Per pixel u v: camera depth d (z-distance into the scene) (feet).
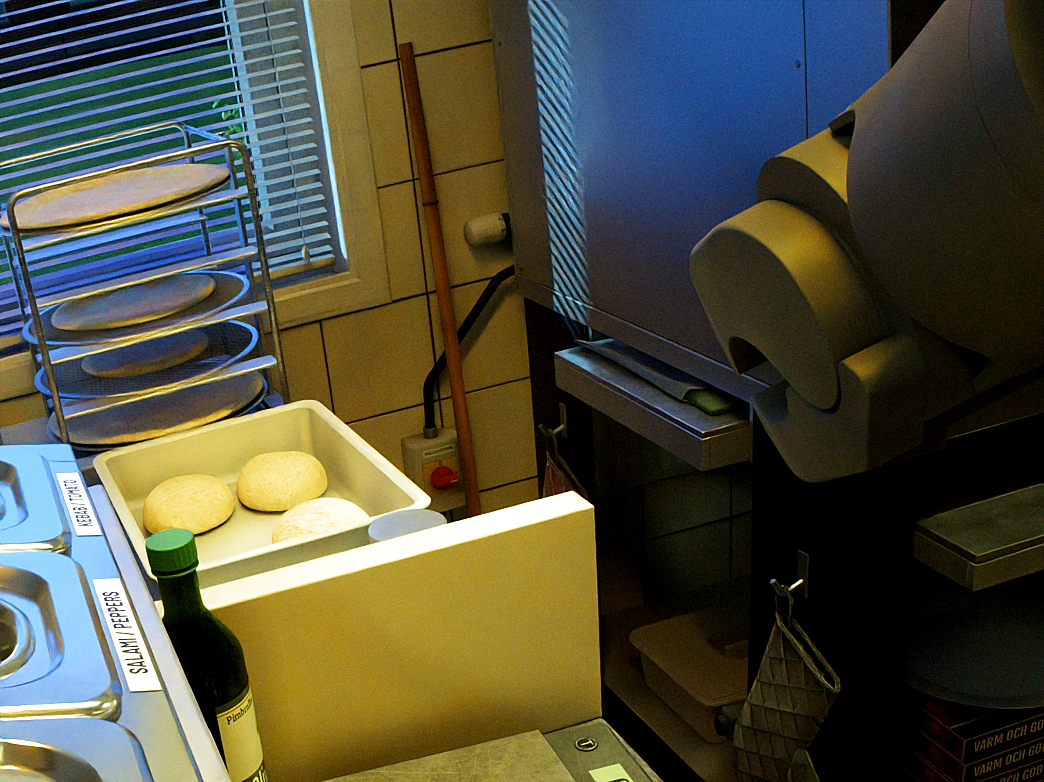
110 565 2.210
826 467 0.902
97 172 4.937
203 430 5.203
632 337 5.793
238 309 5.369
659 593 8.243
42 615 2.008
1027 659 5.432
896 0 3.529
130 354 5.866
